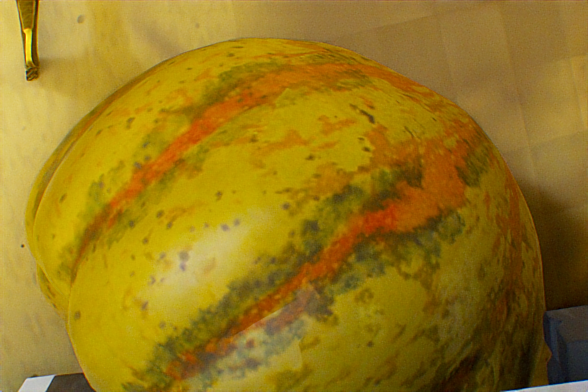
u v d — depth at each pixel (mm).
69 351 229
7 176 223
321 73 170
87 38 226
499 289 167
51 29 224
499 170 181
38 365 227
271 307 148
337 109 161
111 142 163
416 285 153
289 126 157
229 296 147
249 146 155
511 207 179
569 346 160
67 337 228
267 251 148
